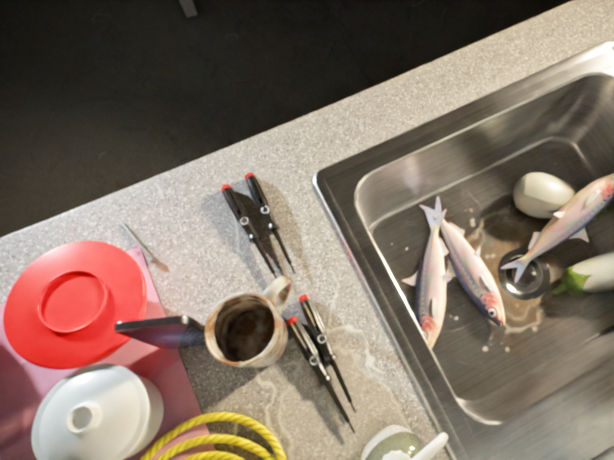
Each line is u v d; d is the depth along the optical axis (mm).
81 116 1746
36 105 1751
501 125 806
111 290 567
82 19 1873
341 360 641
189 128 1751
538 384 723
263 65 1848
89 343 549
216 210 699
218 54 1854
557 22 831
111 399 530
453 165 850
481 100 772
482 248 877
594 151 912
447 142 762
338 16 1935
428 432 618
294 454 604
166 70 1821
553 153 945
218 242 684
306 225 698
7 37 1831
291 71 1846
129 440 527
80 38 1847
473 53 805
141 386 544
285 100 1805
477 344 823
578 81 807
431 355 646
